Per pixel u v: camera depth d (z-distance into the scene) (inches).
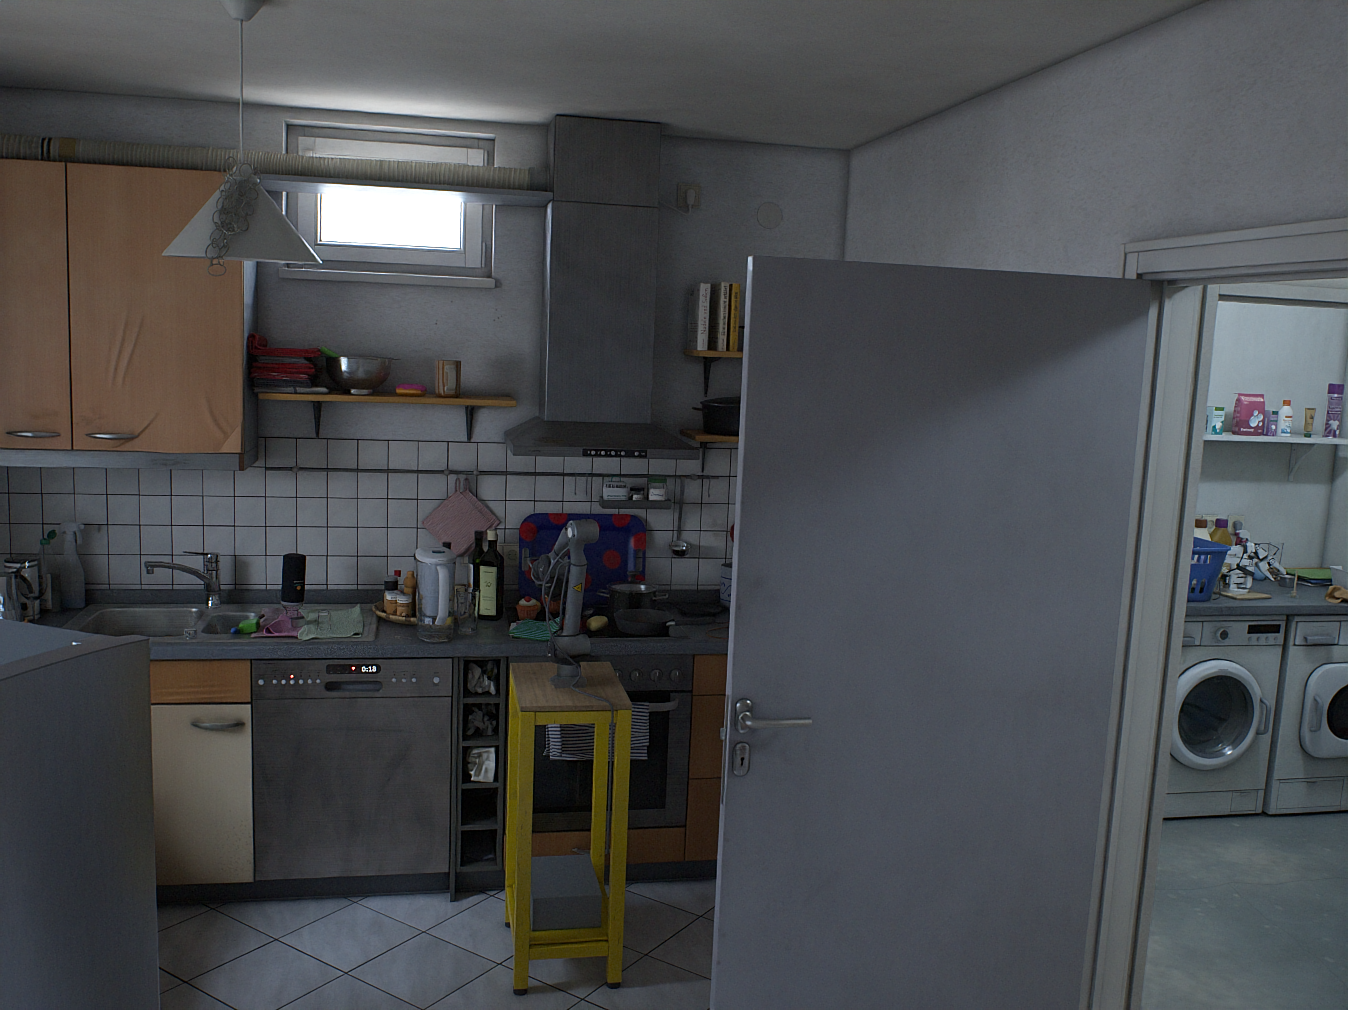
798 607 94.69
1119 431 98.15
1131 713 104.48
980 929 102.54
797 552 93.99
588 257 154.48
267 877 145.26
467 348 163.06
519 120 157.06
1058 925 104.11
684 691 153.33
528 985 132.03
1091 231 106.86
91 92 148.46
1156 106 97.25
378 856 147.70
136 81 140.48
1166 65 95.92
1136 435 98.52
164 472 157.26
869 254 161.63
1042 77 115.78
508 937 142.37
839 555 94.74
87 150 145.07
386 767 146.24
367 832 146.97
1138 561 101.98
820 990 100.25
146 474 156.84
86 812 92.95
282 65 128.83
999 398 95.53
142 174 139.95
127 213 140.25
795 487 93.15
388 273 163.64
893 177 153.45
